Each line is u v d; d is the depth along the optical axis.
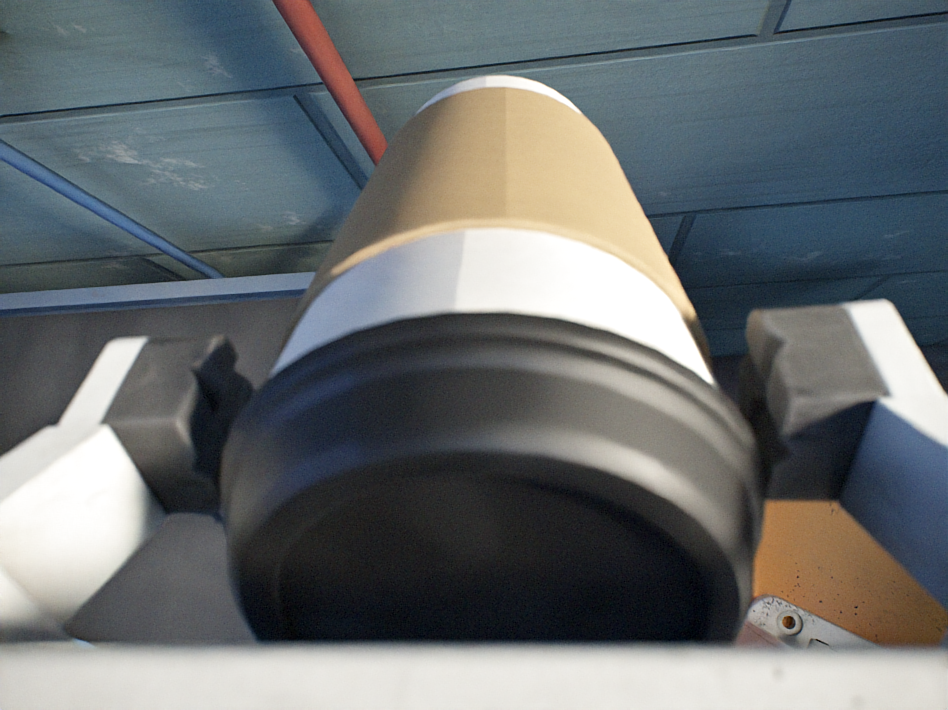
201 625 0.500
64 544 0.086
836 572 0.524
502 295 0.077
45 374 0.550
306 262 0.660
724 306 0.869
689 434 0.074
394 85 0.380
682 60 0.366
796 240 0.641
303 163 0.465
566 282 0.082
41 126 0.412
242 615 0.087
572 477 0.069
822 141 0.457
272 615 0.086
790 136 0.449
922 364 0.079
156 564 0.512
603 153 0.126
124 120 0.407
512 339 0.071
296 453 0.073
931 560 0.078
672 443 0.072
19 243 0.592
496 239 0.088
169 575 0.510
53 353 0.552
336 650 0.055
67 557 0.087
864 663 0.050
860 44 0.358
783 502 0.537
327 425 0.072
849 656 0.051
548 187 0.100
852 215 0.586
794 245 0.655
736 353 1.181
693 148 0.461
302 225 0.570
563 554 0.079
